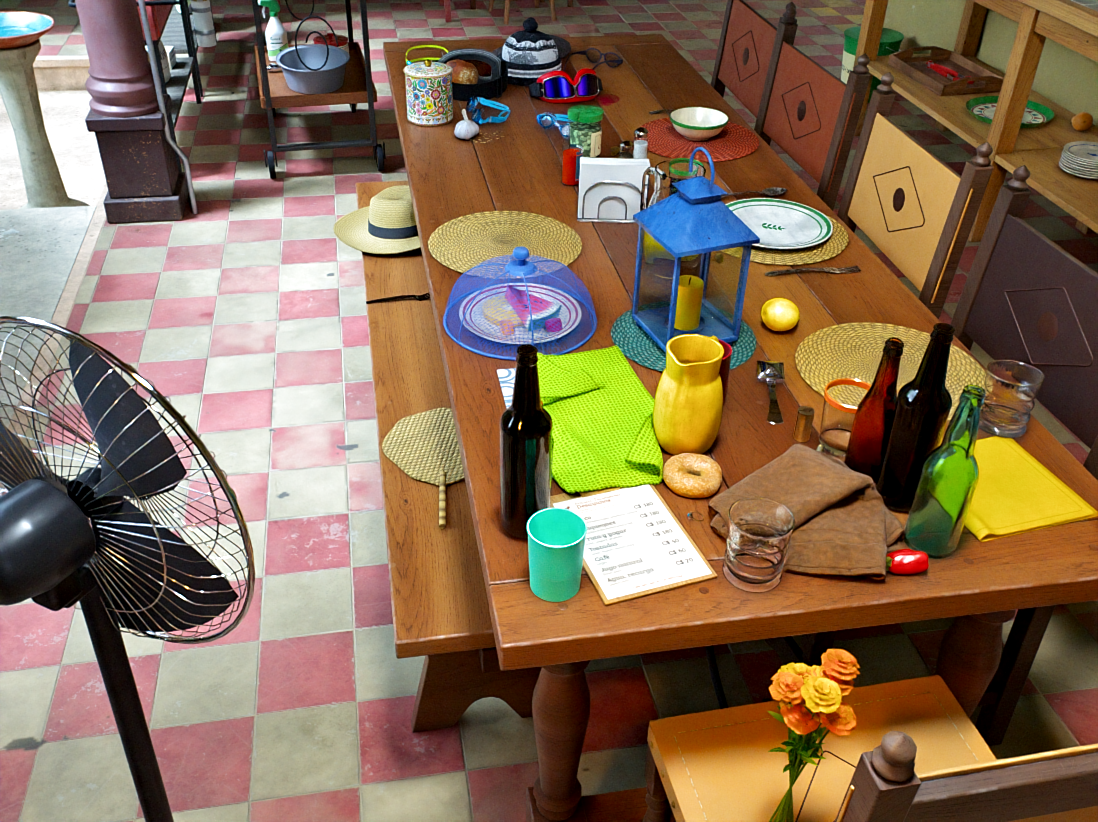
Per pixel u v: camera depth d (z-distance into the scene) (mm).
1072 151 3677
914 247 2223
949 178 2099
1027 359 1894
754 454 1617
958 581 1397
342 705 2157
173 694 2174
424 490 2019
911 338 1907
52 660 2243
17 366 3175
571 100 2930
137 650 2269
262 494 2705
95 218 4035
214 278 3662
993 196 3920
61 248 3821
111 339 3314
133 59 3745
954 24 4992
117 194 3959
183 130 4823
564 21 6500
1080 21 3301
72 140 5146
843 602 1360
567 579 1327
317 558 2513
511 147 2659
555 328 1877
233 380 3137
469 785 2009
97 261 3745
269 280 3659
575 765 1686
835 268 2135
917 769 1524
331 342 3328
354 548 2544
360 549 2541
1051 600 1420
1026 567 1423
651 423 1629
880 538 1415
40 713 2131
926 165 2180
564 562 1307
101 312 3451
